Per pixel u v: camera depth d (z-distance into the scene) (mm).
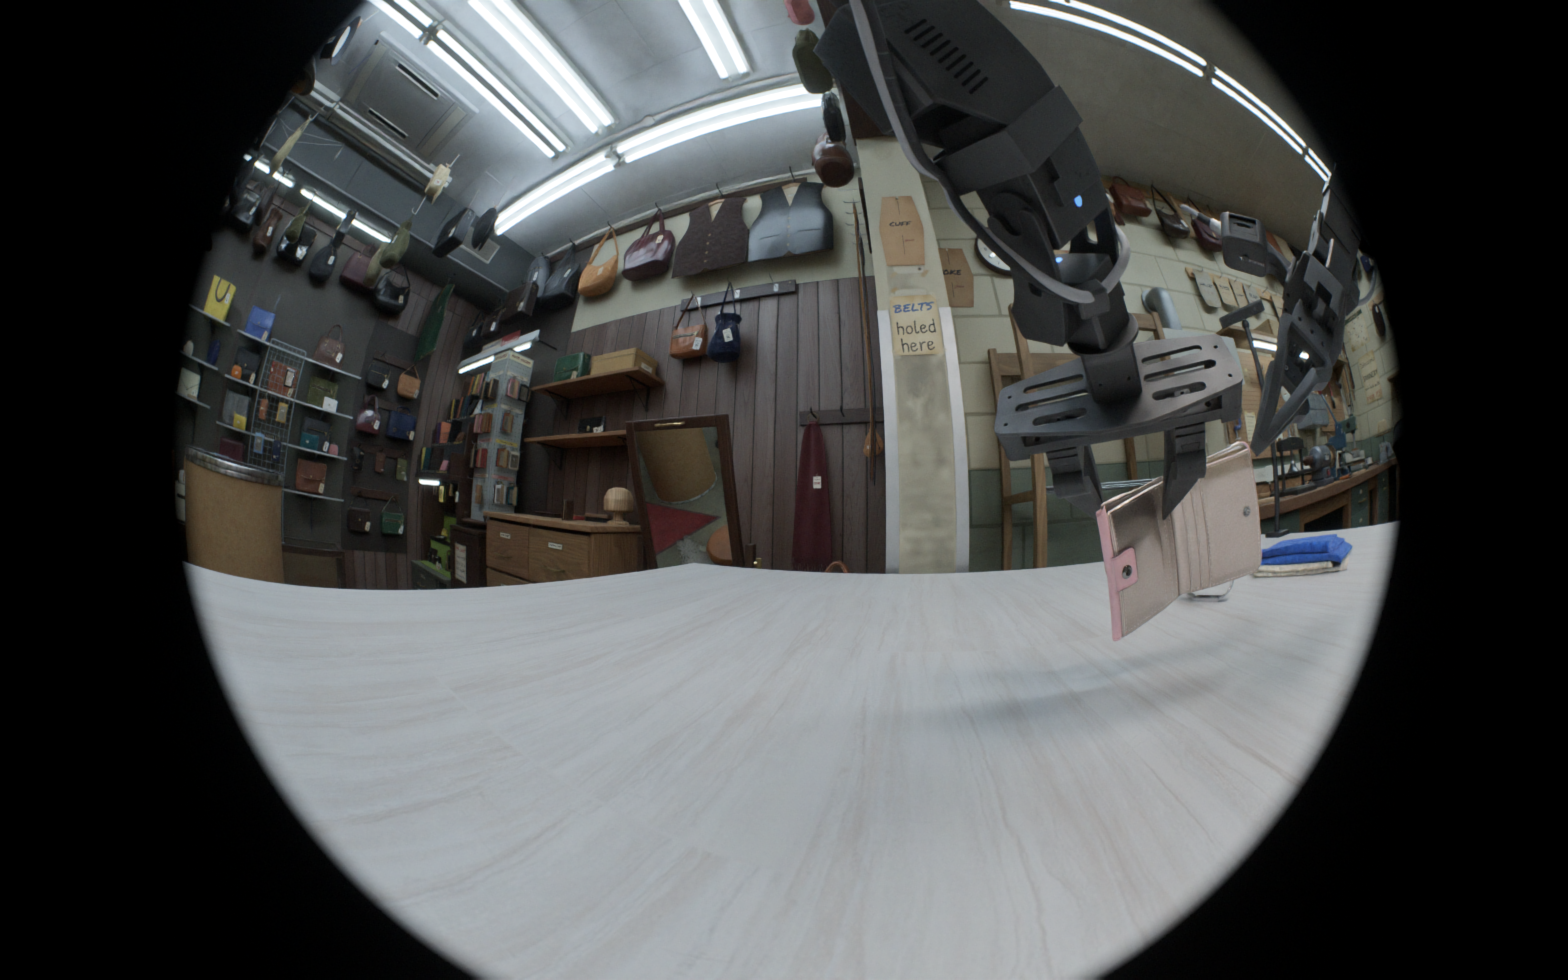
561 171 1672
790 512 1589
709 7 786
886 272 1021
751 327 1799
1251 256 101
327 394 1110
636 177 1866
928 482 895
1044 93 74
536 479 2040
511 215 1895
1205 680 110
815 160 1363
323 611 133
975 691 218
